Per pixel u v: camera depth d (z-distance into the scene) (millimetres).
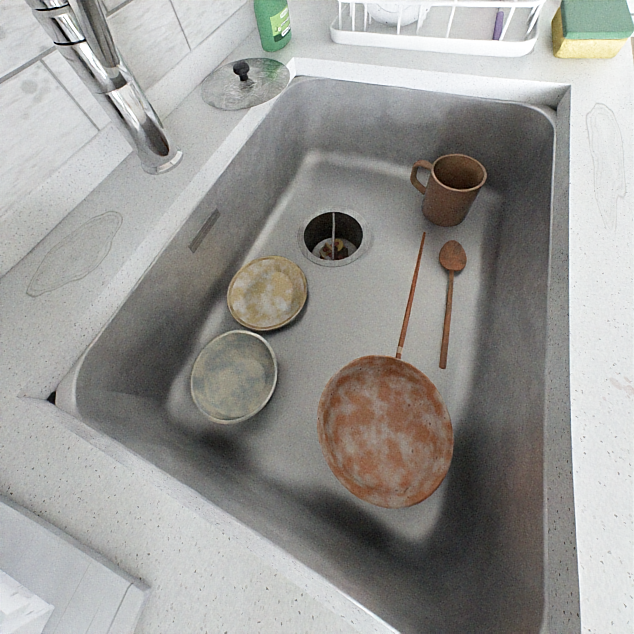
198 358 402
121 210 367
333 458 342
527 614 200
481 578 255
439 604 249
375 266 512
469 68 445
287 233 568
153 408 396
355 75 503
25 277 329
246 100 454
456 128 505
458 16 520
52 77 326
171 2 425
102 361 328
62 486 223
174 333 428
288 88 528
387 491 329
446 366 417
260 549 202
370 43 501
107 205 374
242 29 559
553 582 191
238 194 481
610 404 213
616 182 310
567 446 207
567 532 189
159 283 377
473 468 330
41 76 318
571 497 192
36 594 188
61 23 259
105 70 293
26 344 286
